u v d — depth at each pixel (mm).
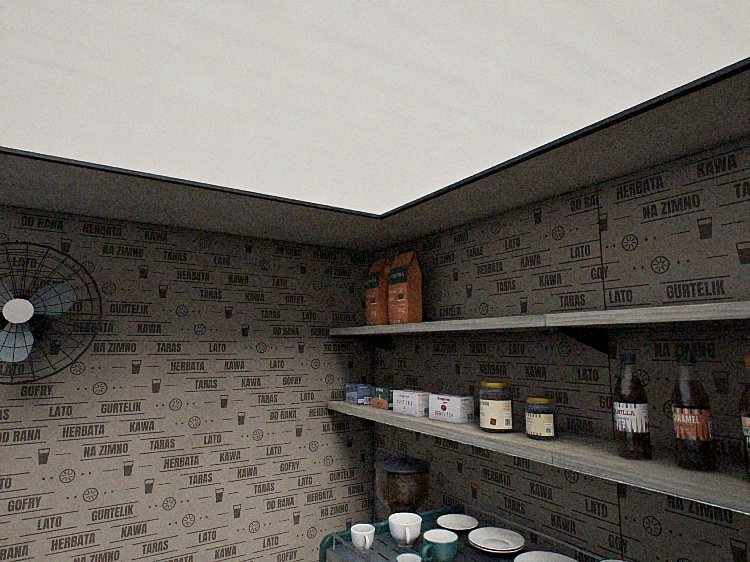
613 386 1172
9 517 1378
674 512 1033
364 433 2045
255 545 1741
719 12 625
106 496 1512
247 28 659
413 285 1682
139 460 1574
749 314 748
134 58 729
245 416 1780
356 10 623
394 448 1929
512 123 938
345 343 2049
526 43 690
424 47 700
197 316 1731
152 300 1657
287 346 1905
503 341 1486
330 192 1362
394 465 1536
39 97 844
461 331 1427
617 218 1200
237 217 1600
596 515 1182
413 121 931
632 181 1175
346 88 812
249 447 1774
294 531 1826
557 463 1017
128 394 1581
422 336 1834
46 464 1440
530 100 850
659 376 1083
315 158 1115
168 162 1142
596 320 968
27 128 965
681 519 1020
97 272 1576
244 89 816
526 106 871
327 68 754
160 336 1656
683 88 797
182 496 1631
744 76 759
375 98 845
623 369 1155
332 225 1702
